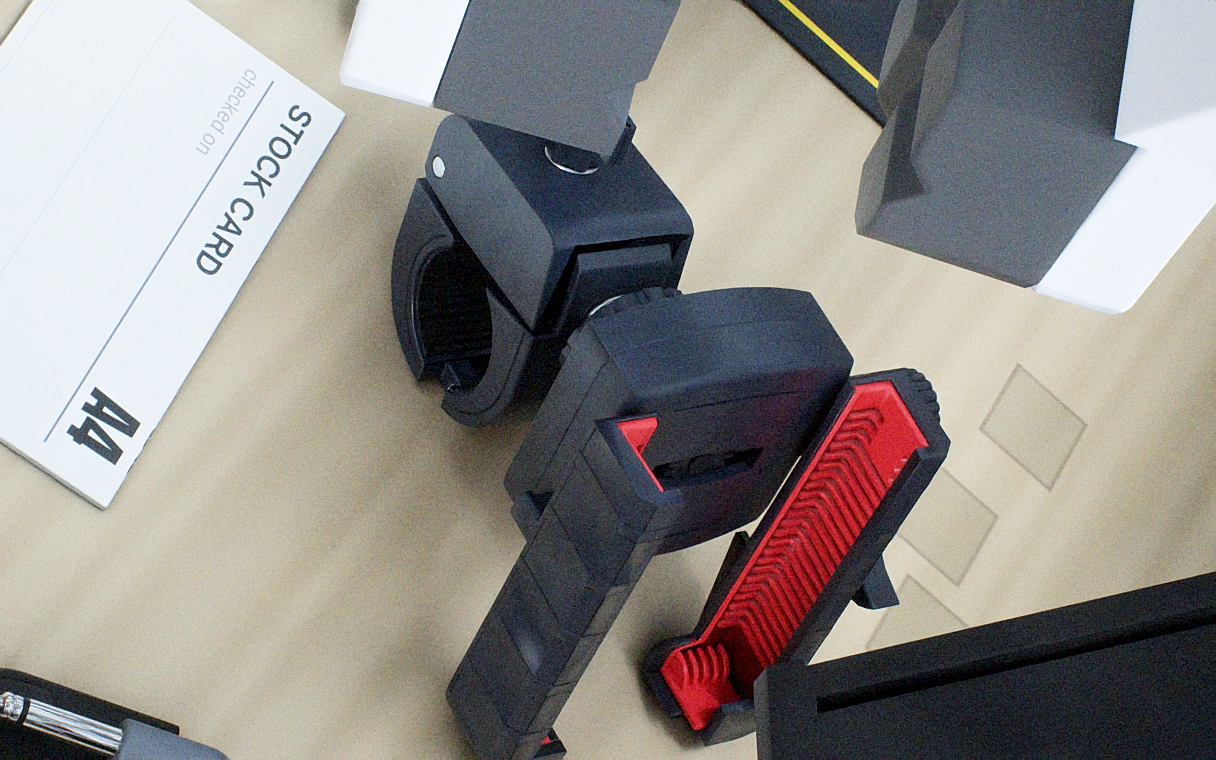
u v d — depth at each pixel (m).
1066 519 0.840
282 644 0.713
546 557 0.677
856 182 0.852
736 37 0.852
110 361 0.718
